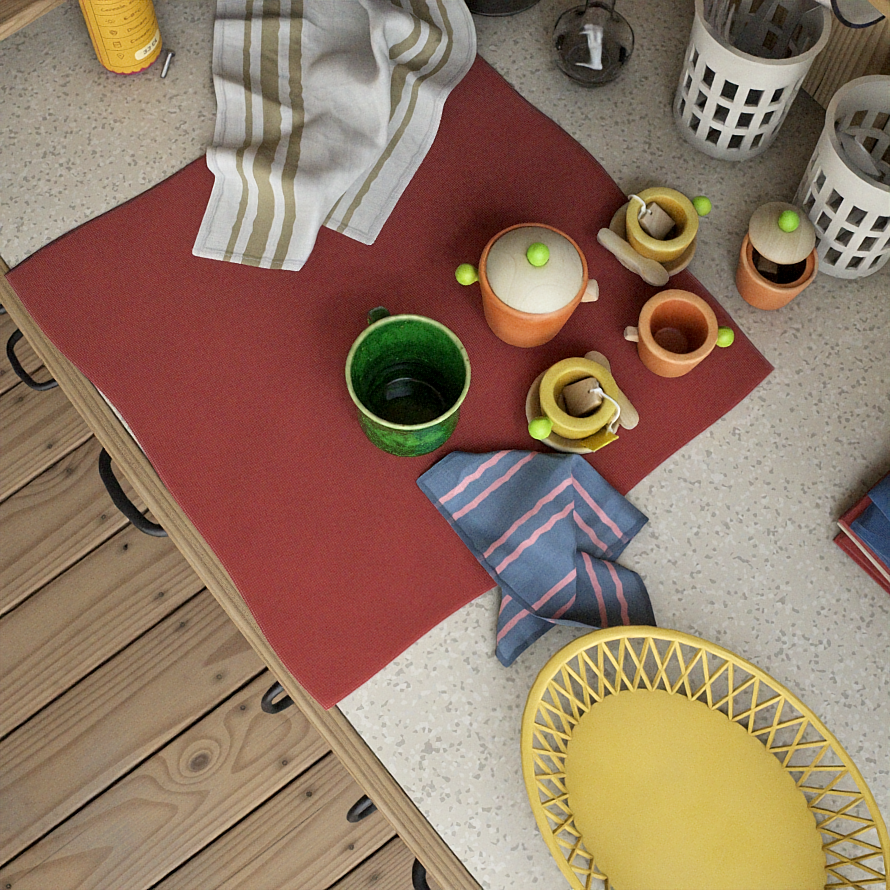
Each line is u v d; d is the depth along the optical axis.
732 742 0.809
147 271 0.919
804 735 0.816
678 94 0.960
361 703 0.815
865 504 0.857
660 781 0.799
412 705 0.816
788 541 0.863
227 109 0.968
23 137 0.959
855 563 0.859
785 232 0.881
